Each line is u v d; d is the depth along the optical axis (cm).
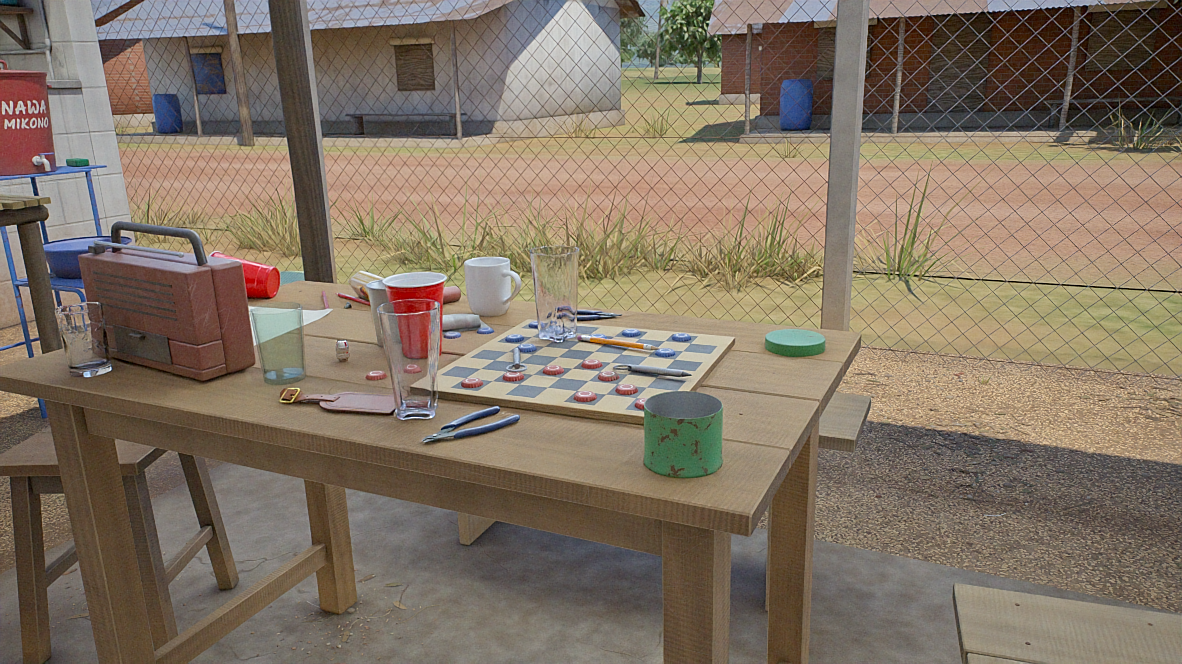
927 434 285.1
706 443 90.8
